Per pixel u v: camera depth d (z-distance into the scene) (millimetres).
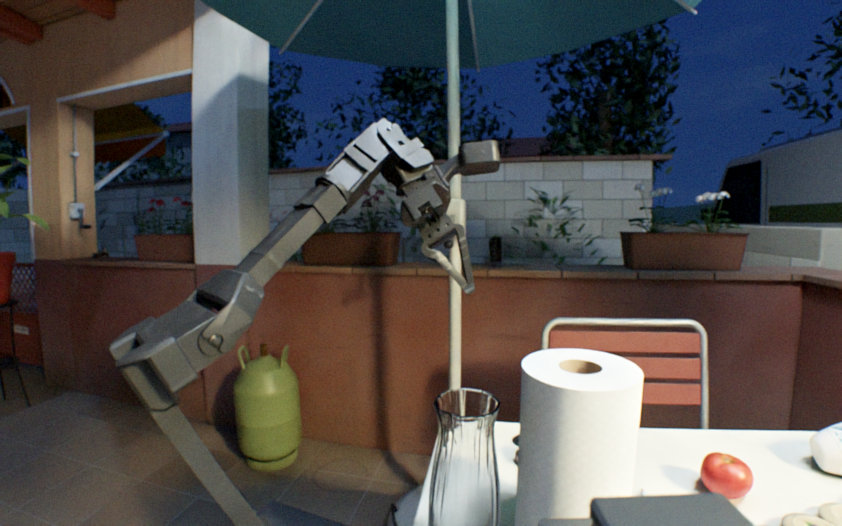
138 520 1331
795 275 1393
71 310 2355
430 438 1820
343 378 1903
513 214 4120
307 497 1522
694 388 1008
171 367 284
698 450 596
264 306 1980
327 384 1927
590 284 1607
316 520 642
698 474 535
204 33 1930
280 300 1955
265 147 2162
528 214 3975
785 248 1825
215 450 1836
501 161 4077
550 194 4017
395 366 1835
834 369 1229
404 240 4180
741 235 1485
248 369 1699
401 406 1843
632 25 1654
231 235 1964
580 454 350
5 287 2066
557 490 362
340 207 423
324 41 1929
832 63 4215
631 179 3821
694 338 1026
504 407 1728
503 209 4141
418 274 1757
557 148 5232
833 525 391
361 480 1643
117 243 5470
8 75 2387
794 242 1758
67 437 1856
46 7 2071
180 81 2107
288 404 1707
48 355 2453
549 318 1656
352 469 1723
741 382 1484
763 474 519
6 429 1882
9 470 1547
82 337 2346
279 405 1672
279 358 1982
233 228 1958
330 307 1892
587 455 348
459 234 439
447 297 1754
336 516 1417
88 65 2188
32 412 2089
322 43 1939
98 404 2249
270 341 1987
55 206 2329
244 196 1992
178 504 1435
